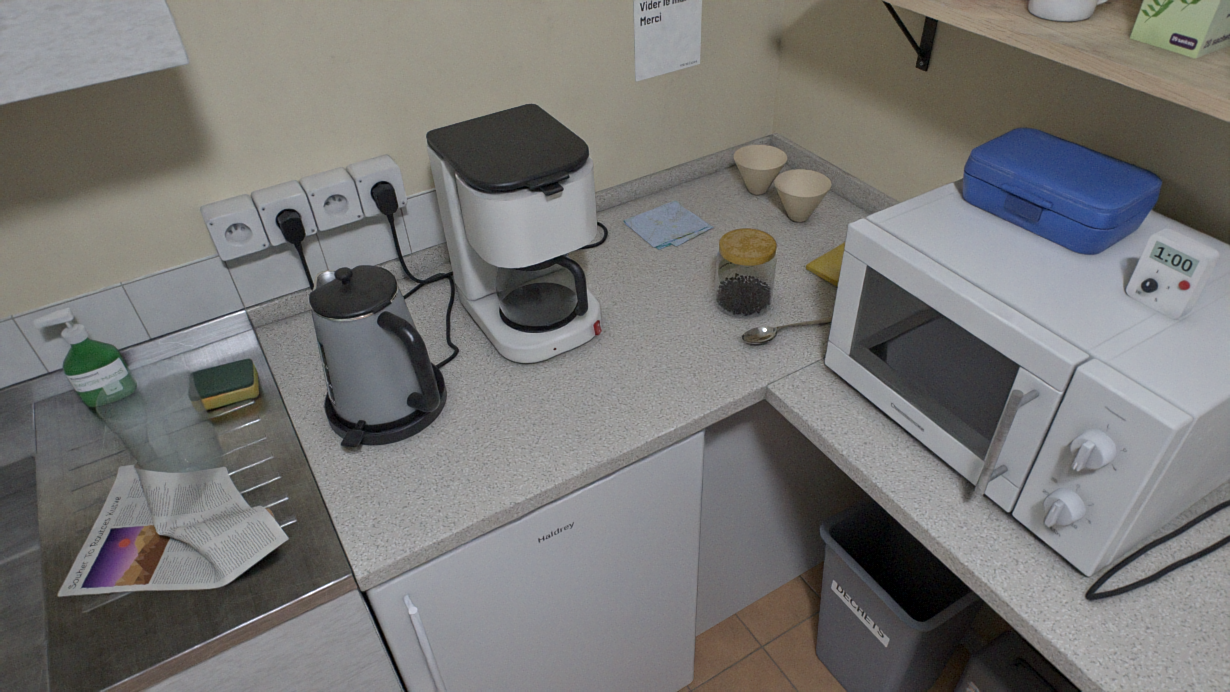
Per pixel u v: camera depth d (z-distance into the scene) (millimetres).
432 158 1237
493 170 1126
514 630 1292
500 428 1199
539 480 1120
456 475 1132
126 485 1139
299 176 1313
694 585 1528
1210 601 942
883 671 1600
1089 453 856
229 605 987
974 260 1014
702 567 1734
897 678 1581
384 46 1269
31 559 1259
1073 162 1042
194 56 1142
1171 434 797
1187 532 1015
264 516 1042
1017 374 936
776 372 1269
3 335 1207
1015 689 1508
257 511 1050
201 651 954
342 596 1040
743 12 1588
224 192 1265
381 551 1039
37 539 1269
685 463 1282
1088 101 1162
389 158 1356
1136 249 1018
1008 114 1281
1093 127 1170
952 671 1821
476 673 1303
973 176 1128
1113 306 934
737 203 1663
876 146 1550
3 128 1073
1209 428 850
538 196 1119
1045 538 990
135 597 1001
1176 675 877
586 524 1233
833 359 1233
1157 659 891
